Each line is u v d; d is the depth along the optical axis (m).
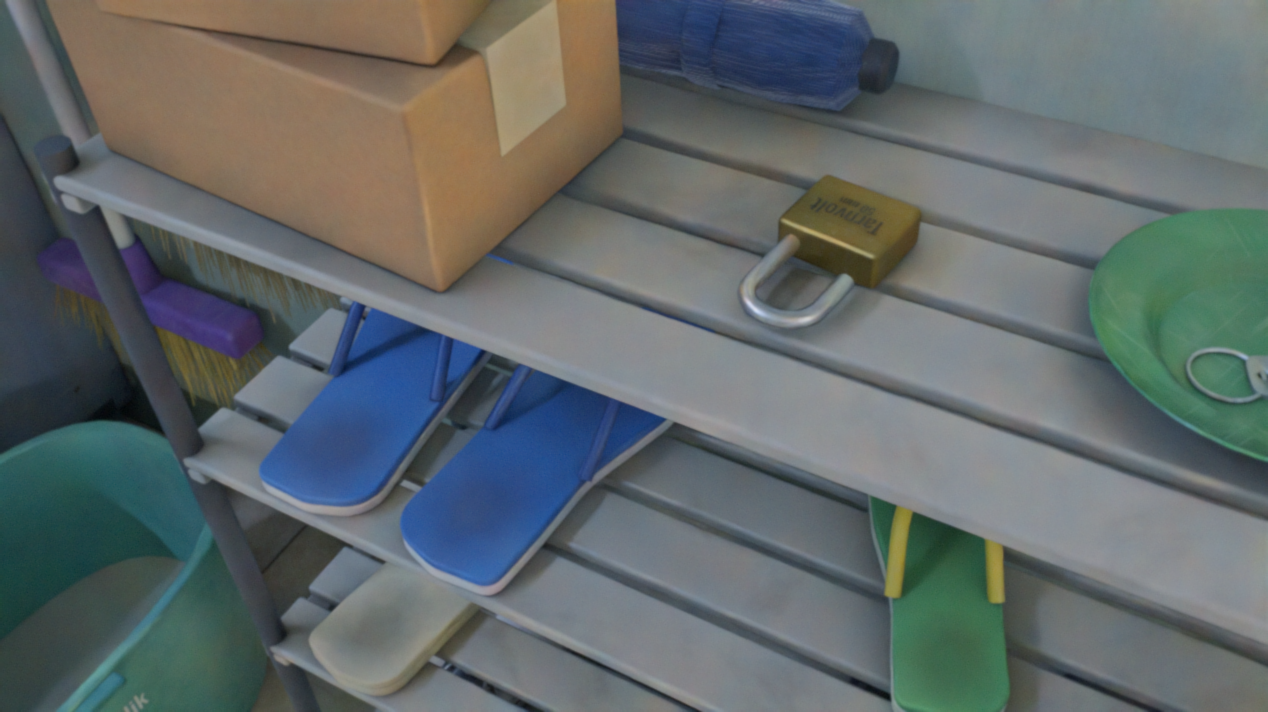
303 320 1.125
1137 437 0.445
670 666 0.627
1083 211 0.545
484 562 0.662
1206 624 0.633
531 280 0.525
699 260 0.531
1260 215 0.507
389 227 0.511
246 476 0.735
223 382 1.174
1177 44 0.560
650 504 0.981
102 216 0.629
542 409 0.745
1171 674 0.612
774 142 0.595
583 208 0.562
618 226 0.551
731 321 0.502
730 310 0.506
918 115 0.607
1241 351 0.470
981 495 0.429
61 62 1.050
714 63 0.609
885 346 0.486
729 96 0.635
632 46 0.624
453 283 0.526
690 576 0.668
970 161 0.587
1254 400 0.451
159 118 0.564
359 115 0.474
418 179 0.478
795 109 0.619
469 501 0.694
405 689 0.866
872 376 0.480
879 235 0.507
